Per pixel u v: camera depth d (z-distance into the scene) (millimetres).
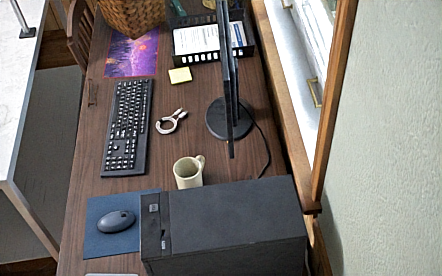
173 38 1851
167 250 881
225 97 1124
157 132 1528
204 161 1368
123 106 1594
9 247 1875
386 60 578
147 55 1795
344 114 787
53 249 1749
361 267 788
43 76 2569
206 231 902
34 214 1592
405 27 513
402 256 597
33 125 2322
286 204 930
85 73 1817
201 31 1859
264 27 1502
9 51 1803
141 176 1413
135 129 1521
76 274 1216
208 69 1718
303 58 1387
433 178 487
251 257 923
